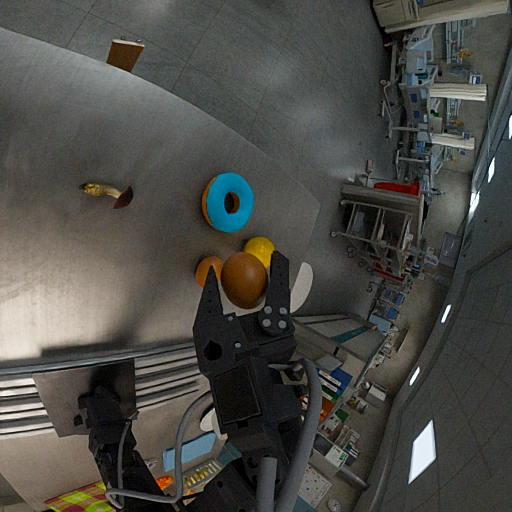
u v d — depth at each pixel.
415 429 2.527
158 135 0.221
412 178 4.386
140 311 0.312
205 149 0.270
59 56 0.094
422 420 2.476
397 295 6.135
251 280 0.171
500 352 1.119
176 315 0.361
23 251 0.172
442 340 3.570
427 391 3.113
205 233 0.334
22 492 0.223
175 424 0.484
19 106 0.099
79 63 0.113
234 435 0.091
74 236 0.210
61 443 0.279
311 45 1.028
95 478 0.367
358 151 2.161
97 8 0.301
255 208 0.379
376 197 1.865
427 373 3.752
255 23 0.717
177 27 0.550
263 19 0.717
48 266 0.200
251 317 0.143
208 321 0.140
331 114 1.563
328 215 2.176
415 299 5.632
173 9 0.467
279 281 0.161
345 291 3.559
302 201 0.460
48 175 0.161
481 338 1.712
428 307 5.265
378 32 1.435
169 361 0.357
